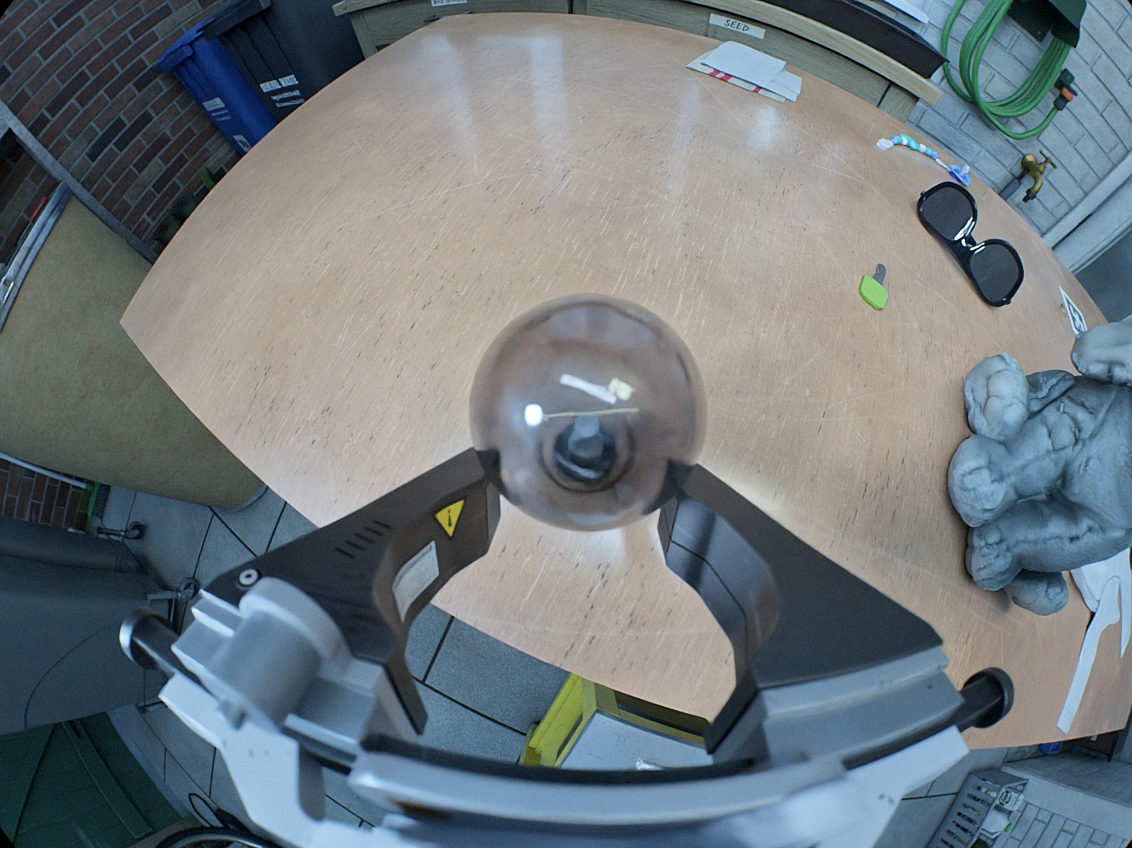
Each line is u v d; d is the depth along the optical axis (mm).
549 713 637
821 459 172
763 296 201
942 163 275
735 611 76
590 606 156
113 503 896
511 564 162
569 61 306
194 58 475
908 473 167
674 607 154
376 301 206
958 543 152
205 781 569
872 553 156
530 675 781
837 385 184
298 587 52
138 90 462
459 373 190
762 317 197
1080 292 231
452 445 179
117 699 391
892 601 52
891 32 226
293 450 179
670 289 202
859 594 55
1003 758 473
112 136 479
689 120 261
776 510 166
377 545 67
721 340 192
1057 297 219
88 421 338
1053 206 398
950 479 154
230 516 895
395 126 272
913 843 439
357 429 182
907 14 316
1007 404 124
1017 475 118
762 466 172
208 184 999
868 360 188
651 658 148
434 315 201
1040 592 96
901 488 165
